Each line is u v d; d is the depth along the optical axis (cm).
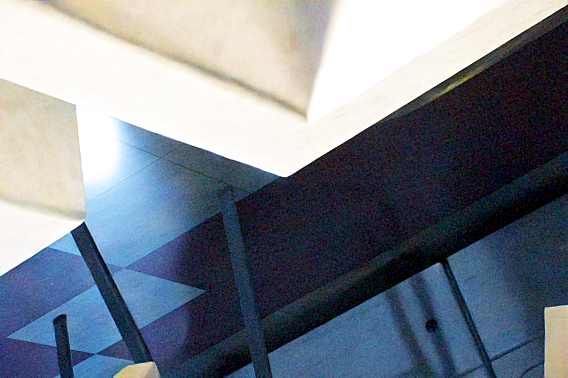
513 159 314.0
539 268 328.4
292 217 300.9
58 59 38.7
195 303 324.6
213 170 269.3
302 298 345.1
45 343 315.3
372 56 45.7
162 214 278.5
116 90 41.1
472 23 44.8
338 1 45.6
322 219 307.2
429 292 339.8
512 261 331.7
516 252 331.7
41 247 48.4
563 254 326.4
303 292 341.8
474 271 335.6
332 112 46.9
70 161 48.1
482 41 46.1
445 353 335.0
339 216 308.9
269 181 281.8
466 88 275.3
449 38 45.2
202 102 43.4
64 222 47.3
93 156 249.0
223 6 42.9
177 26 41.0
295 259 321.9
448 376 333.6
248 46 43.9
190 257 301.1
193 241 294.5
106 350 331.4
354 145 280.6
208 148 46.2
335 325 349.5
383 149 286.7
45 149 47.2
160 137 251.1
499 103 286.3
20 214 45.8
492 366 329.4
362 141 280.2
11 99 46.6
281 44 45.5
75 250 279.4
